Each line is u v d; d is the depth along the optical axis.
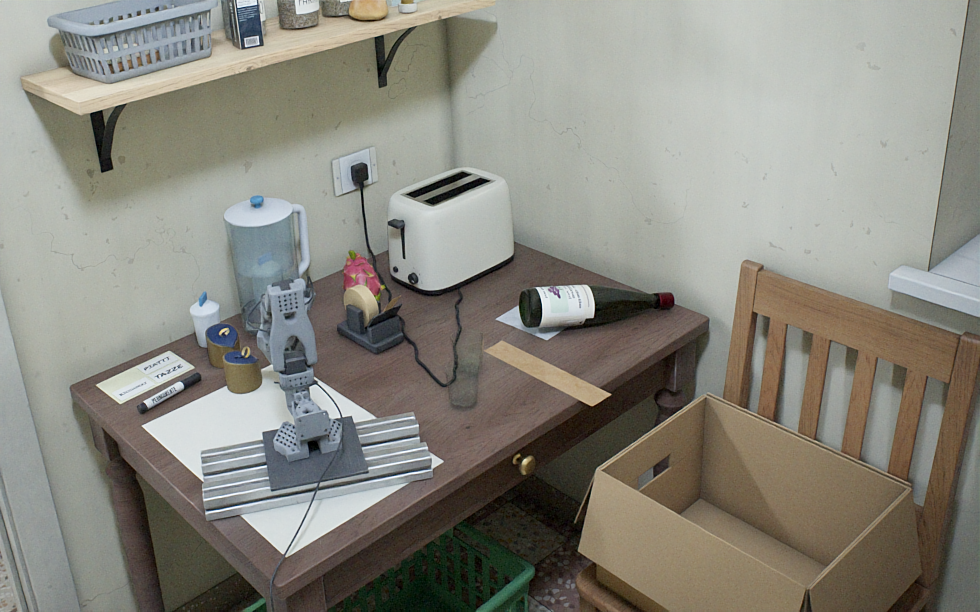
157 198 1.926
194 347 1.955
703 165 1.859
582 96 2.038
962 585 1.707
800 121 1.680
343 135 2.181
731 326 1.921
